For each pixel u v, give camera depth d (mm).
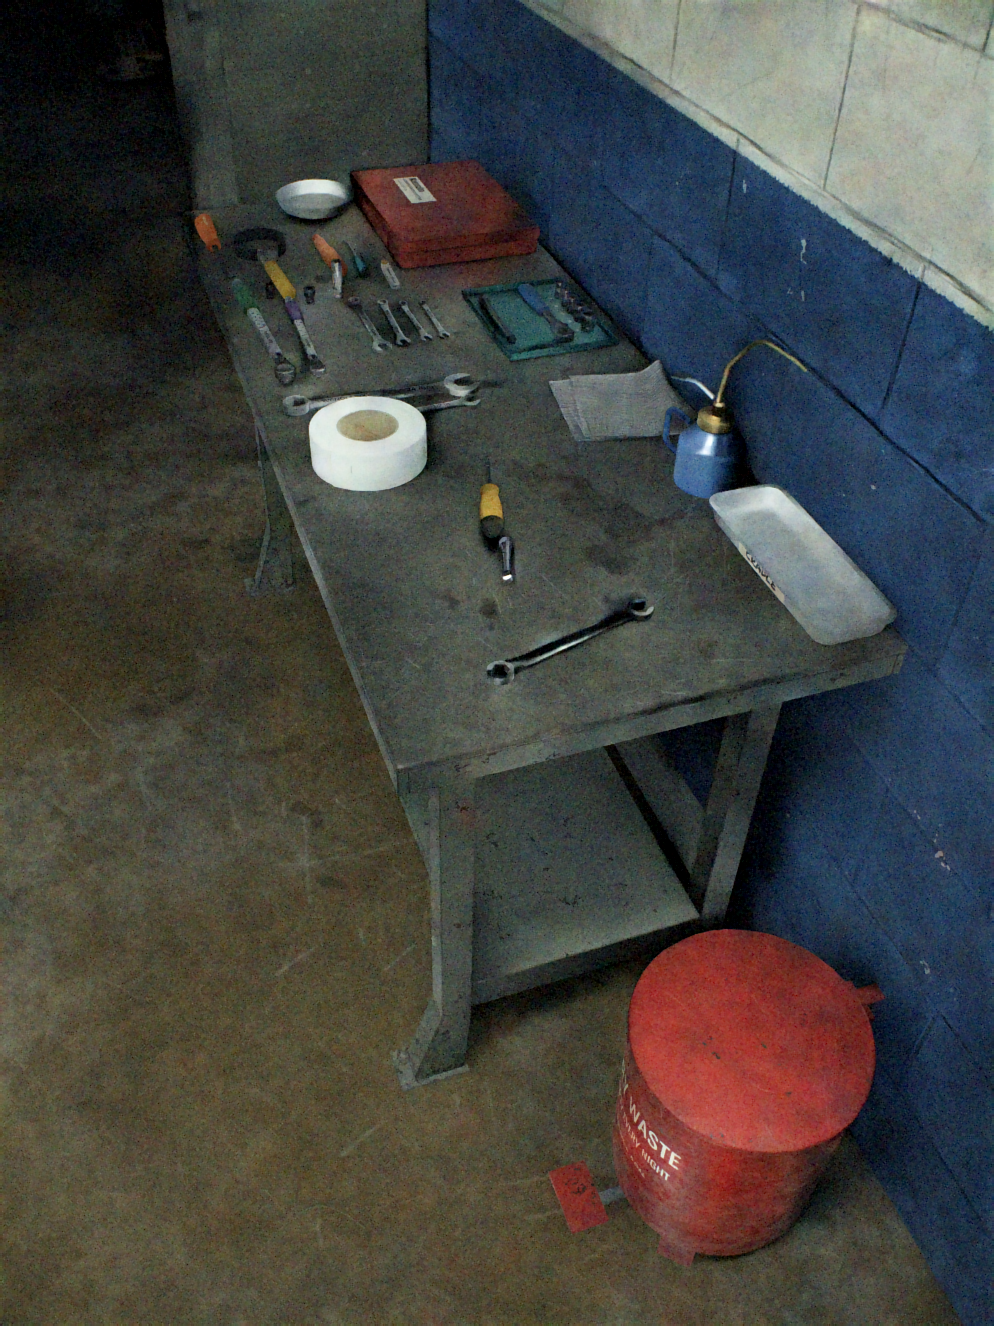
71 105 5285
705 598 1385
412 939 2007
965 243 1144
